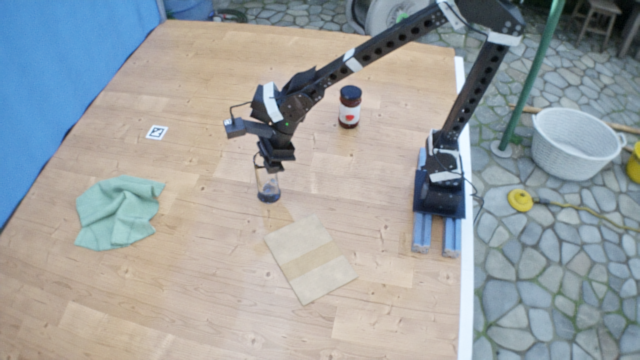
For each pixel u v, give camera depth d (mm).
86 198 1089
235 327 886
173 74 1475
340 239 1035
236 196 1119
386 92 1405
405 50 1575
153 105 1364
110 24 1399
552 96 2722
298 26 3224
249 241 1030
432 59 1540
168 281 953
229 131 886
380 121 1311
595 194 2155
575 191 2172
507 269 1868
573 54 3126
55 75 1167
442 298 931
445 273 973
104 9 1341
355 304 925
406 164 1196
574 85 2834
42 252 988
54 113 1211
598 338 1617
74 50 1237
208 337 869
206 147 1235
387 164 1195
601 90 2817
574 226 2023
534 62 1873
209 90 1410
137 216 1058
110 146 1240
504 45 705
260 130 926
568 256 1903
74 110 1295
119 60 1507
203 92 1404
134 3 1515
